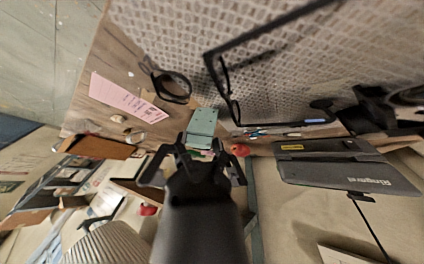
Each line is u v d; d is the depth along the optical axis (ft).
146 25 0.318
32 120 8.394
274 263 1.080
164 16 0.295
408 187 0.535
